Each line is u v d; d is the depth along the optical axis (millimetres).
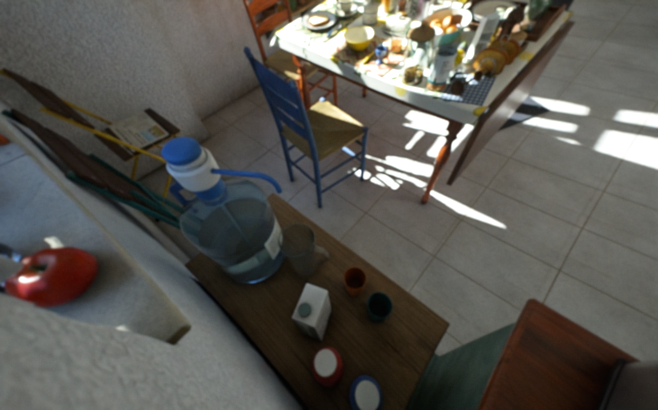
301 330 787
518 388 533
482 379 658
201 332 496
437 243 1674
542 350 563
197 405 277
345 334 836
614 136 2047
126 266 407
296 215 1090
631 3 2924
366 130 1603
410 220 1775
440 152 1455
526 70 1327
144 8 1883
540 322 589
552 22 1416
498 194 1846
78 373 189
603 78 2385
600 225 1687
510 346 570
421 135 2210
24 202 483
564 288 1502
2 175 518
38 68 1524
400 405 742
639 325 1404
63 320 224
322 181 2012
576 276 1534
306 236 1032
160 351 302
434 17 1475
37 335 190
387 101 2481
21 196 490
